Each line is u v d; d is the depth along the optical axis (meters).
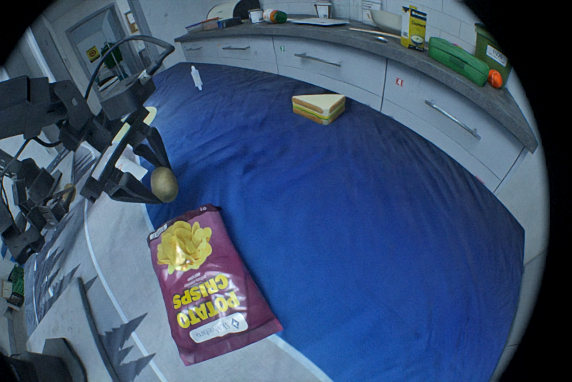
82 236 0.353
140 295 0.264
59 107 0.140
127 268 0.292
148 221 0.335
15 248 0.187
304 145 0.365
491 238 0.190
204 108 0.512
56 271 0.316
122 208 0.368
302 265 0.254
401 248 0.236
